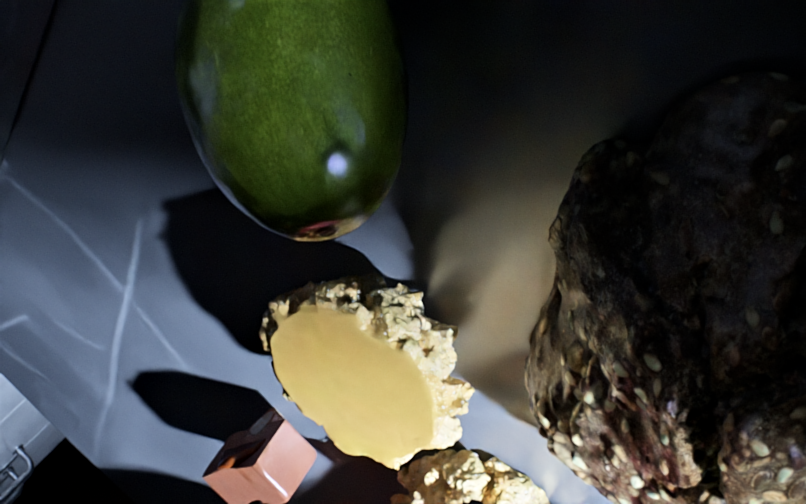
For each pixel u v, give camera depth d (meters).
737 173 0.176
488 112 0.221
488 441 0.284
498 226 0.238
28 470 1.243
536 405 0.234
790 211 0.169
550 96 0.210
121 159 0.294
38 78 0.292
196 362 0.335
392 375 0.241
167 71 0.263
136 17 0.257
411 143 0.236
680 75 0.193
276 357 0.260
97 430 0.403
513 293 0.247
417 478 0.295
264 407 0.330
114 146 0.292
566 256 0.212
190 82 0.191
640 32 0.192
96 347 0.364
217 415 0.348
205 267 0.303
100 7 0.262
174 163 0.283
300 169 0.183
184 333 0.329
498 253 0.242
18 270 0.363
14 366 0.411
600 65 0.200
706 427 0.188
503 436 0.279
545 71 0.207
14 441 1.190
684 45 0.188
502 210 0.234
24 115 0.307
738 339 0.175
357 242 0.264
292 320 0.247
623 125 0.205
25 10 0.276
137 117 0.280
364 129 0.186
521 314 0.250
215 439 0.358
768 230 0.171
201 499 0.391
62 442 2.637
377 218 0.256
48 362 0.392
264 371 0.318
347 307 0.236
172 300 0.322
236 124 0.183
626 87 0.200
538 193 0.226
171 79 0.264
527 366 0.240
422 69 0.223
